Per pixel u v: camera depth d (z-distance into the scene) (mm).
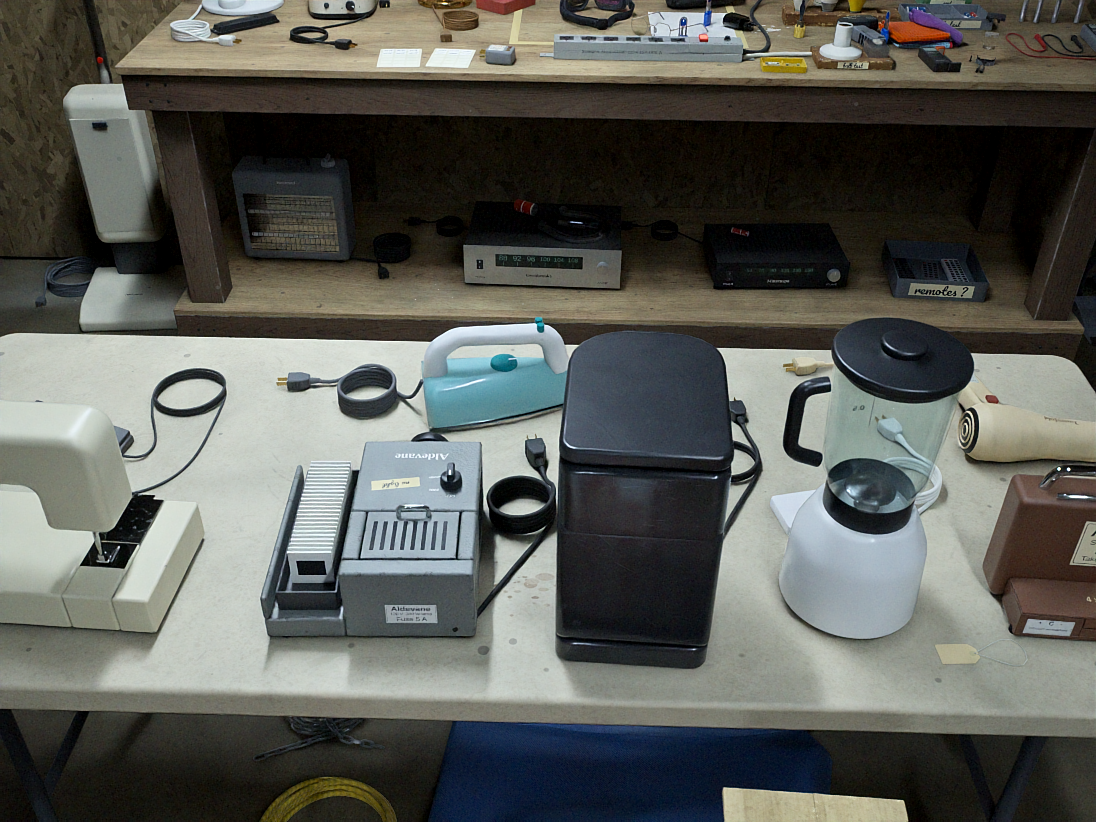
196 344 1844
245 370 1782
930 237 3260
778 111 2526
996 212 3253
